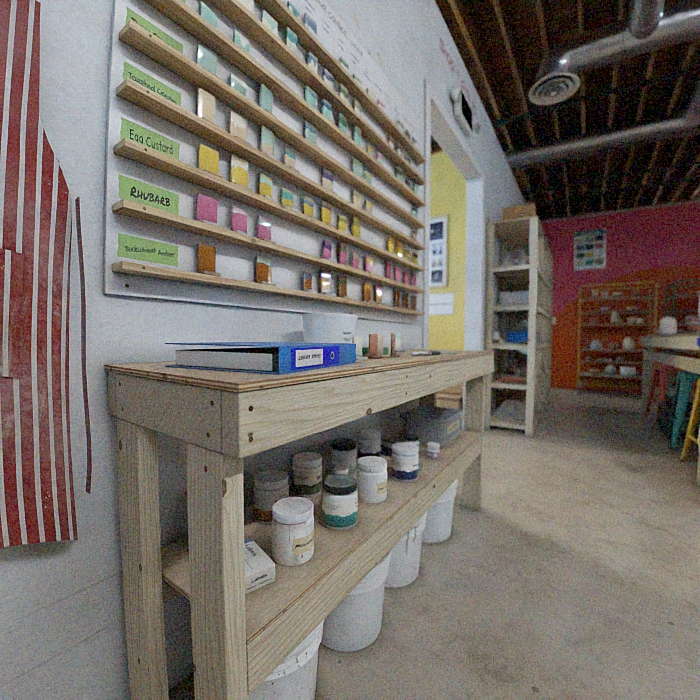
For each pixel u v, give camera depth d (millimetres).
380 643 941
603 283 5634
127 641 663
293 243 1093
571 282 5898
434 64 2087
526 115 3643
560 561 1297
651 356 3486
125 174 684
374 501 951
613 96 3418
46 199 559
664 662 850
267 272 984
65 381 588
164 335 775
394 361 866
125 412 630
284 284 1066
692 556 1295
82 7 611
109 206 662
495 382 3249
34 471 544
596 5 2700
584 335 5804
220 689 484
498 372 3440
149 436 622
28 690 567
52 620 602
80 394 642
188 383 500
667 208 5130
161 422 554
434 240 3970
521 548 1387
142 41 665
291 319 1113
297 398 532
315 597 643
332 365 691
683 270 5044
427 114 1974
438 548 1393
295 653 665
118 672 695
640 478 2080
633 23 2217
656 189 5759
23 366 532
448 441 1493
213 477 477
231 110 886
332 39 1225
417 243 1764
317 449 1239
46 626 594
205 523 491
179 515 812
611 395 5282
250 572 608
